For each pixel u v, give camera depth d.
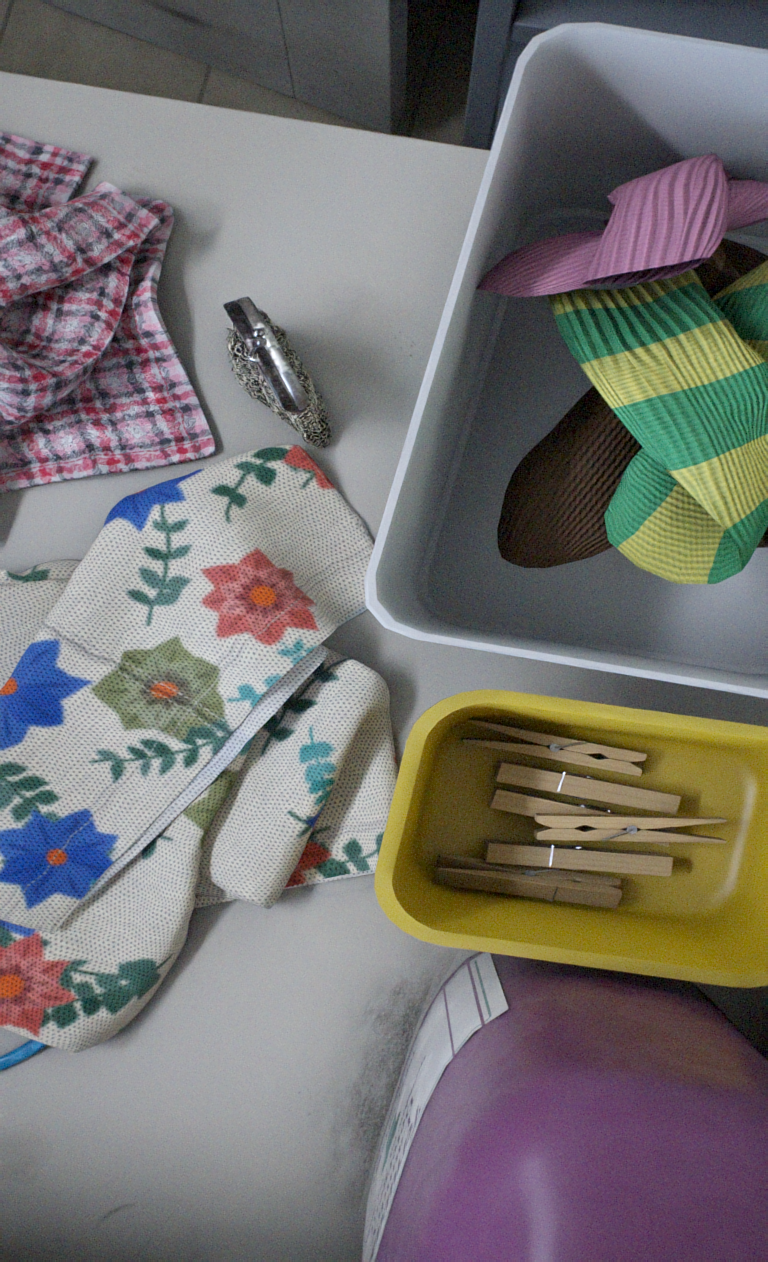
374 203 0.573
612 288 0.567
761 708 0.560
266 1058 0.553
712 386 0.434
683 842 0.553
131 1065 0.553
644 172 0.525
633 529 0.448
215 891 0.552
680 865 0.553
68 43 1.503
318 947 0.556
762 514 0.438
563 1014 0.425
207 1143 0.551
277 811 0.539
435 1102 0.429
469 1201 0.350
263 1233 0.549
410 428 0.427
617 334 0.452
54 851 0.533
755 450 0.431
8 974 0.538
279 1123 0.552
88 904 0.546
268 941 0.556
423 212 0.573
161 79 1.500
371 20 1.234
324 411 0.564
